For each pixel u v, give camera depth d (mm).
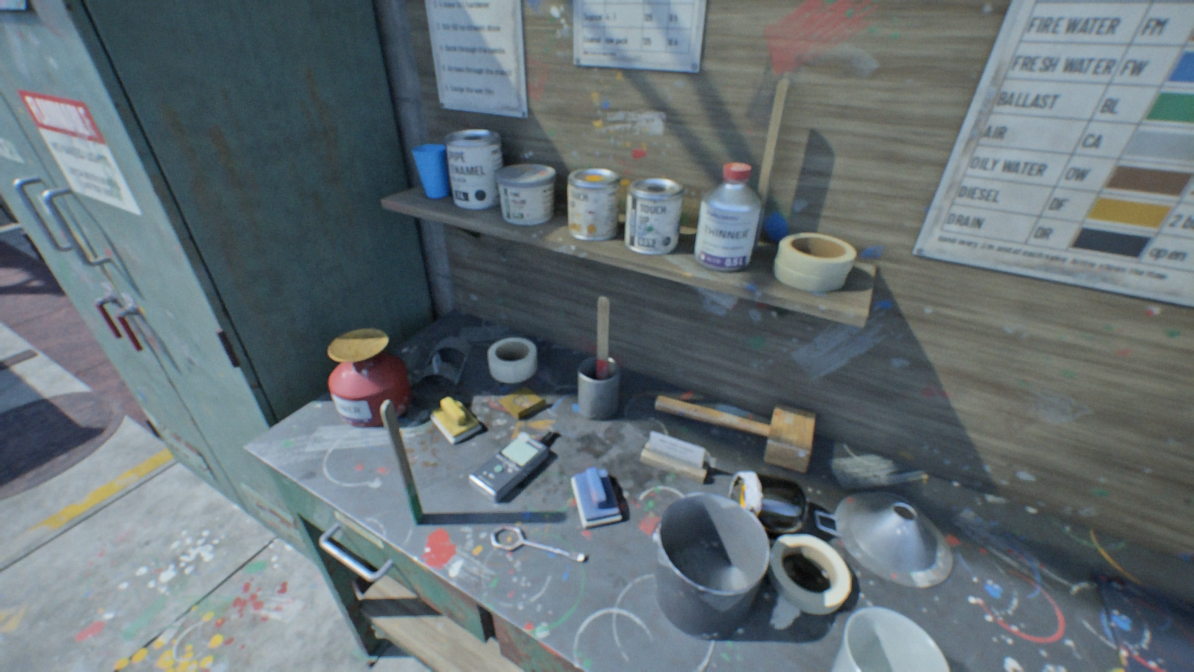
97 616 1512
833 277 699
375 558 881
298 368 1144
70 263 1311
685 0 742
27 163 1094
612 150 922
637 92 847
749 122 781
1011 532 807
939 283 754
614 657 652
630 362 1153
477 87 1000
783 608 705
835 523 820
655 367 1121
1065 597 719
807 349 914
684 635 675
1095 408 729
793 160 775
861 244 783
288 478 908
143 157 801
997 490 860
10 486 1919
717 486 884
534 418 1028
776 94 713
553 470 913
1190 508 728
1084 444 758
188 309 1017
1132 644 657
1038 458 801
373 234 1224
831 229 795
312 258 1101
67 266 1341
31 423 2207
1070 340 705
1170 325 643
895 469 917
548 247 876
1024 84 602
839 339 874
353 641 1457
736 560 741
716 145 823
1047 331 713
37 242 1382
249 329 1022
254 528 1770
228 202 923
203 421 1396
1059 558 770
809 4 673
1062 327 702
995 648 662
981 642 668
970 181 673
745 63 745
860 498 859
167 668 1397
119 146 811
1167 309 637
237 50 871
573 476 902
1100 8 544
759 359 975
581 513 824
